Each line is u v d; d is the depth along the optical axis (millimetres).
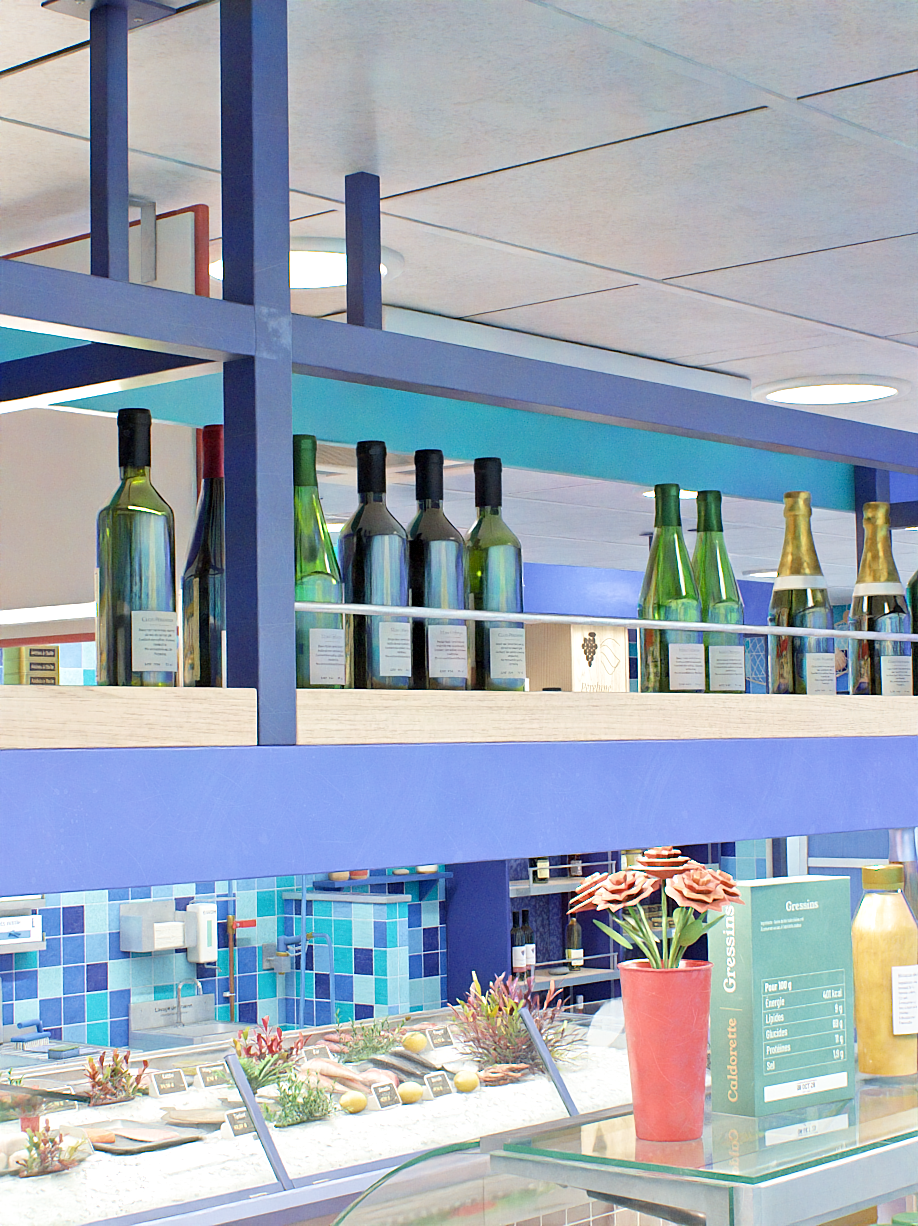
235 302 1681
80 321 1564
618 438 2779
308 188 2492
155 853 1588
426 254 2838
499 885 9334
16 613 2652
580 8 1897
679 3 1888
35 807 1509
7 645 2691
